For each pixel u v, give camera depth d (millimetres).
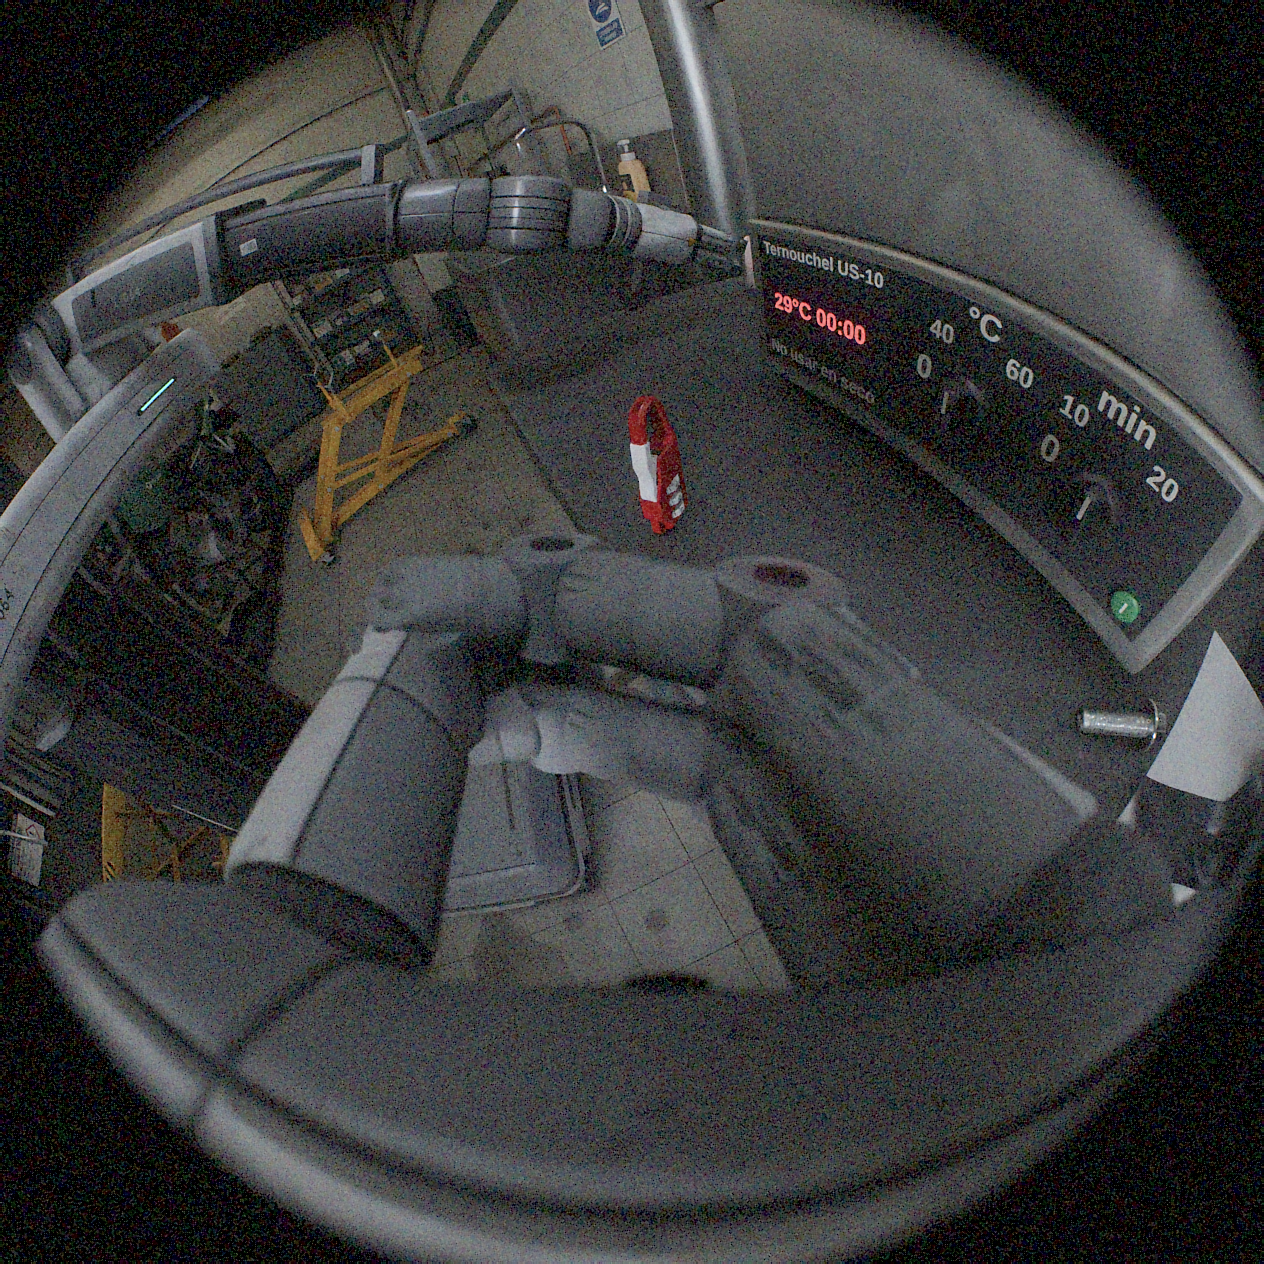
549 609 67
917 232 135
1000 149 69
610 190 883
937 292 148
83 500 187
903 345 188
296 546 2005
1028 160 63
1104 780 130
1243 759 89
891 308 179
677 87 400
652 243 322
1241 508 56
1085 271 77
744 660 51
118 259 139
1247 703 100
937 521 226
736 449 291
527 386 412
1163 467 87
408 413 2504
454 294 2661
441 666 62
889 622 202
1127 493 109
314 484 2352
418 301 3206
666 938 836
